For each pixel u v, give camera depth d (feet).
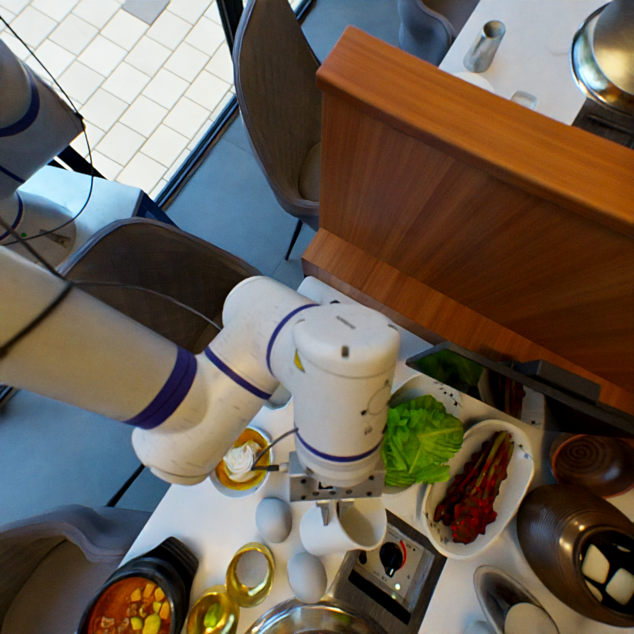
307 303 1.094
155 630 1.749
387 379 0.870
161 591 1.804
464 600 1.962
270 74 2.551
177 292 2.624
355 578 2.038
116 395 0.870
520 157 1.027
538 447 2.135
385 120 1.107
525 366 1.398
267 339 1.041
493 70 2.762
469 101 1.072
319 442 0.946
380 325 0.904
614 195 0.997
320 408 0.882
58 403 4.509
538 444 2.139
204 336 3.190
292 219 5.099
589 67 2.681
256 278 1.301
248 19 2.221
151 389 0.919
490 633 1.810
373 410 0.889
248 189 5.213
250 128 2.512
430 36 3.740
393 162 1.283
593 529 1.667
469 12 3.992
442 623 1.939
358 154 1.353
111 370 0.845
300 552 1.938
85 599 2.727
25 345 0.730
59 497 4.266
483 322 2.048
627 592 1.704
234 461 2.046
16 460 4.363
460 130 1.050
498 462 1.968
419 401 1.948
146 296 2.371
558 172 1.015
